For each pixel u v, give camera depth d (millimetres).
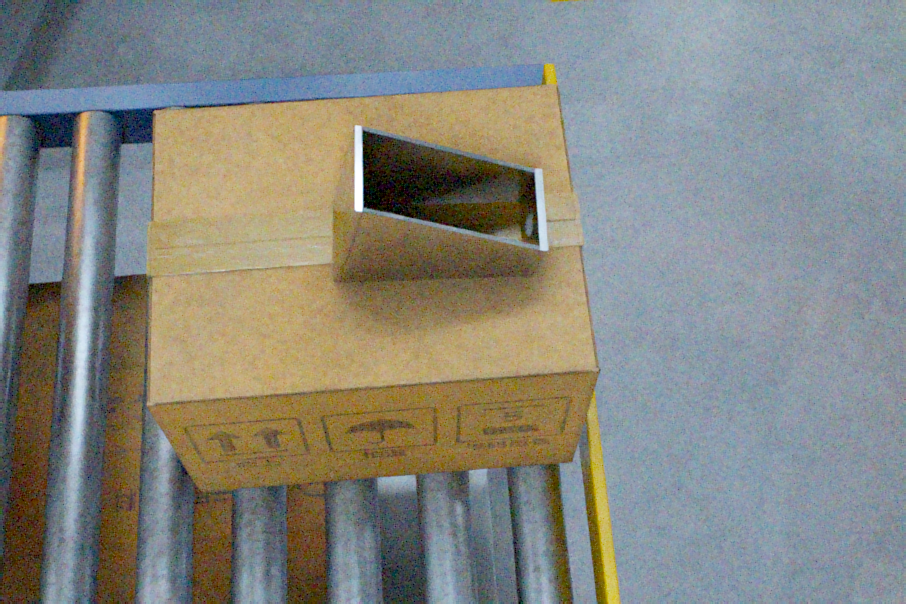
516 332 914
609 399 1792
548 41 2058
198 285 929
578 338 912
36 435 1432
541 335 913
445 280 931
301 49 2047
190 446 974
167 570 1060
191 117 991
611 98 2011
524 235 936
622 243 1899
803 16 2084
